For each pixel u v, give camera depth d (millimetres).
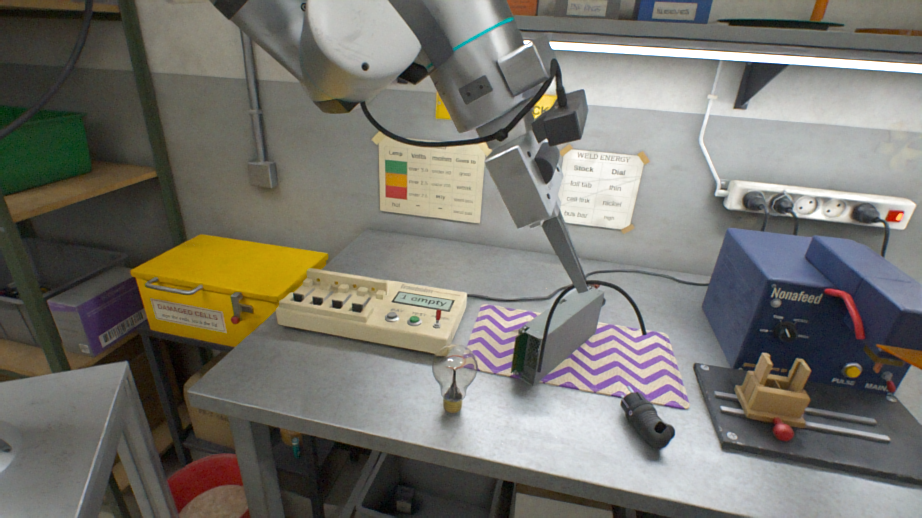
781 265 705
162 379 1234
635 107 953
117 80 1207
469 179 1095
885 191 911
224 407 644
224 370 691
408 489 1375
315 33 372
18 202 998
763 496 537
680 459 581
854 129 880
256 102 1126
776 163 935
